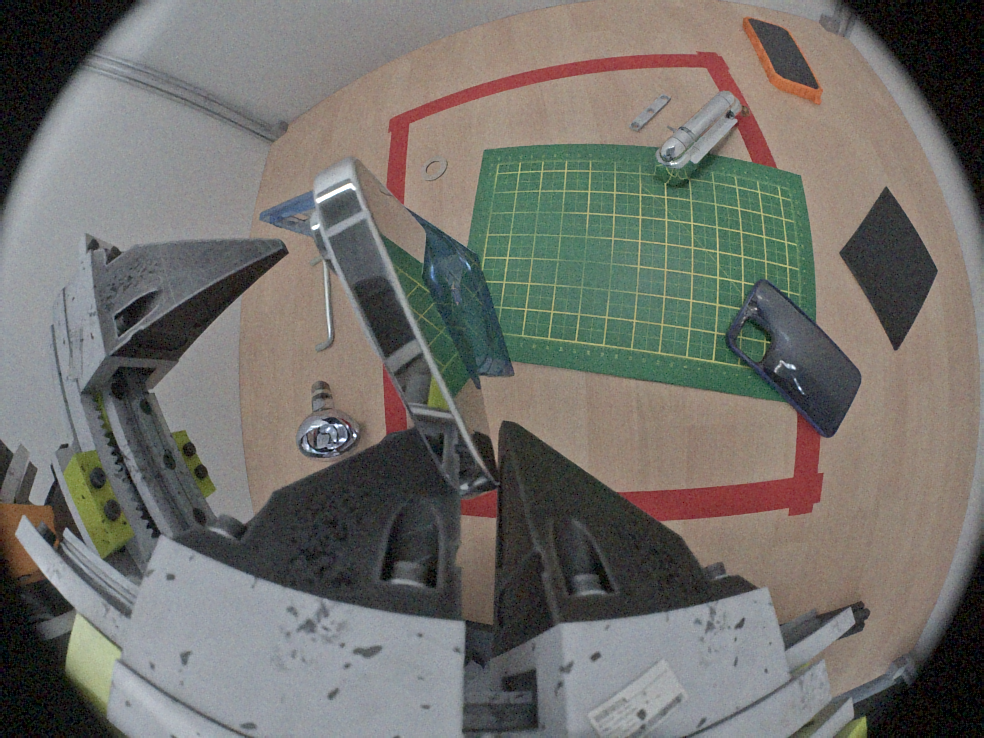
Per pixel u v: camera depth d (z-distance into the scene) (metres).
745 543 0.248
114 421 0.063
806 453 0.228
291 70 0.371
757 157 0.234
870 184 0.171
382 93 0.416
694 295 0.270
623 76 0.282
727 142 0.246
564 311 0.315
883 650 0.123
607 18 0.279
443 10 0.314
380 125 0.411
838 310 0.212
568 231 0.312
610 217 0.297
